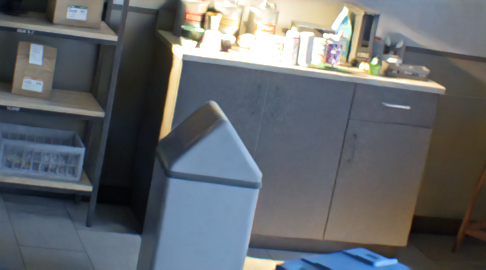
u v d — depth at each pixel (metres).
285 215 6.123
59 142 6.246
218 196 4.947
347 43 6.337
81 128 6.337
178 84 5.837
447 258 6.592
